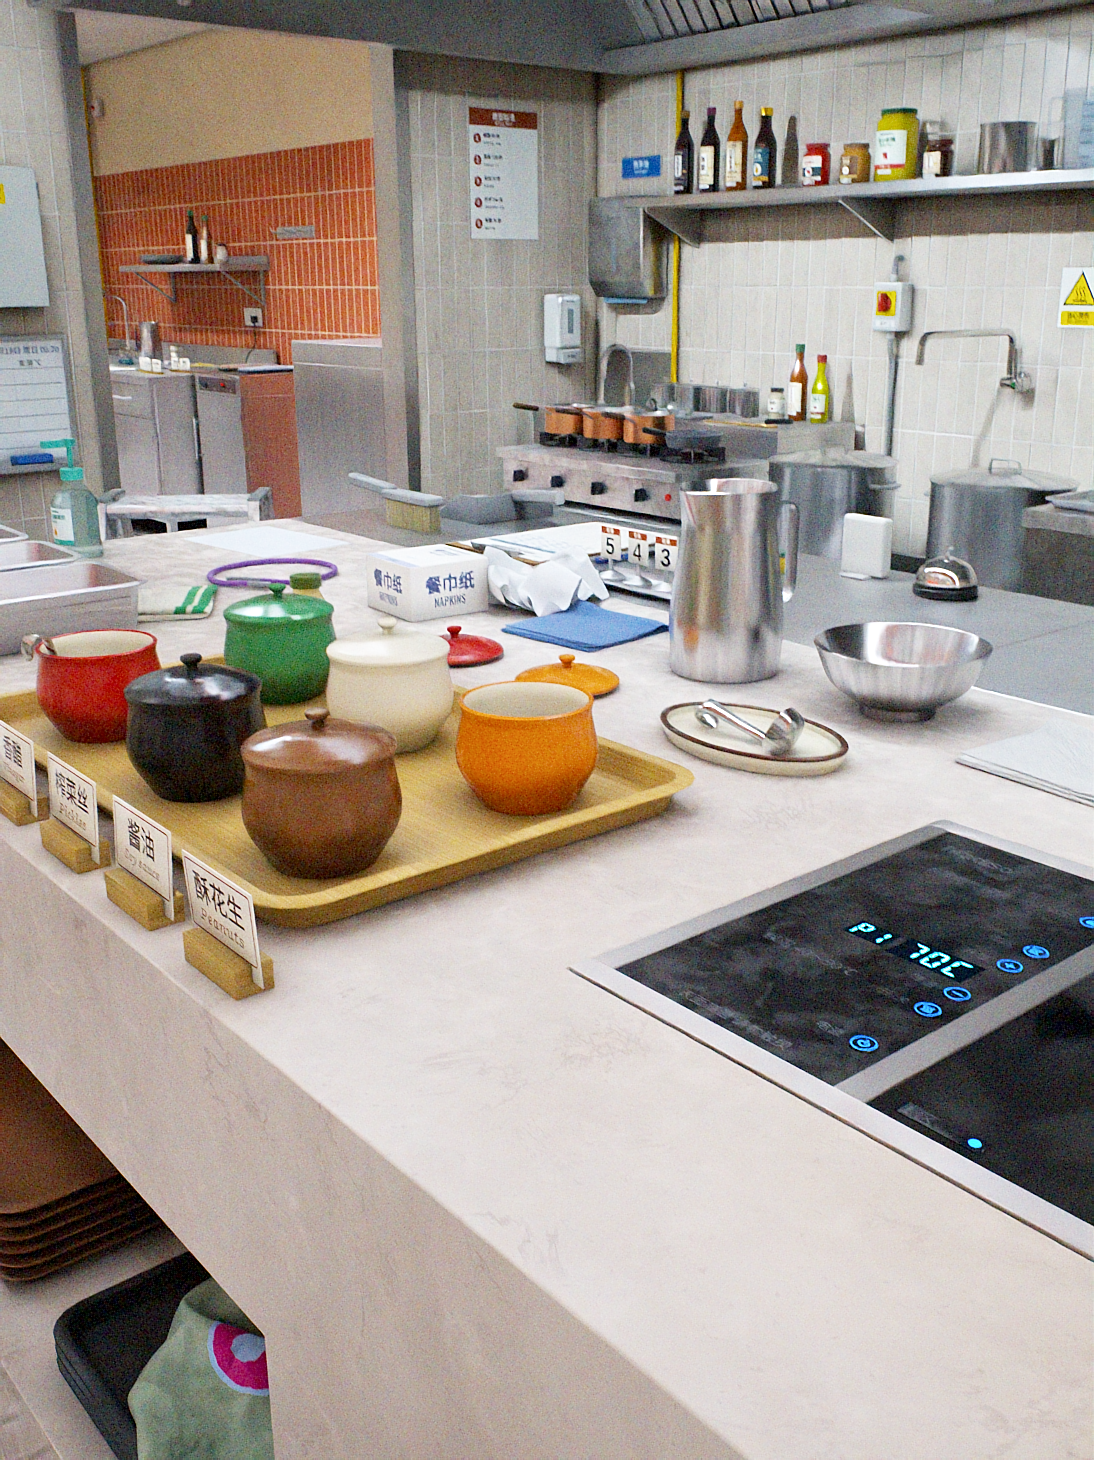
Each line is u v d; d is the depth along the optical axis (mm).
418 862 964
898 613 1788
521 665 1558
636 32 4636
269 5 4007
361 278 6466
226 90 7065
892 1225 637
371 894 948
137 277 8264
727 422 4413
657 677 1509
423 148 4669
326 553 2197
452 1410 687
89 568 1795
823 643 1405
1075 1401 537
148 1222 1636
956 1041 787
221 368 6818
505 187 4908
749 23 4309
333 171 6471
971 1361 557
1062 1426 525
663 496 4078
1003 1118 717
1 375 3962
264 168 6931
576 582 1760
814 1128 710
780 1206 650
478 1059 774
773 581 1471
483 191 4854
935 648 1424
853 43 4210
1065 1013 819
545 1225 638
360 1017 818
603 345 5308
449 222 4799
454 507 2484
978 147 3961
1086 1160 683
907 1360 558
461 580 1781
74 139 3945
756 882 998
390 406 4914
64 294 4033
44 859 1044
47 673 1265
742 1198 656
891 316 4221
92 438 4180
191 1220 923
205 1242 911
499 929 928
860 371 4423
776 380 4692
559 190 5061
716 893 980
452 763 1233
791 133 4448
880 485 3850
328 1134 734
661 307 5034
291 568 2085
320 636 1394
